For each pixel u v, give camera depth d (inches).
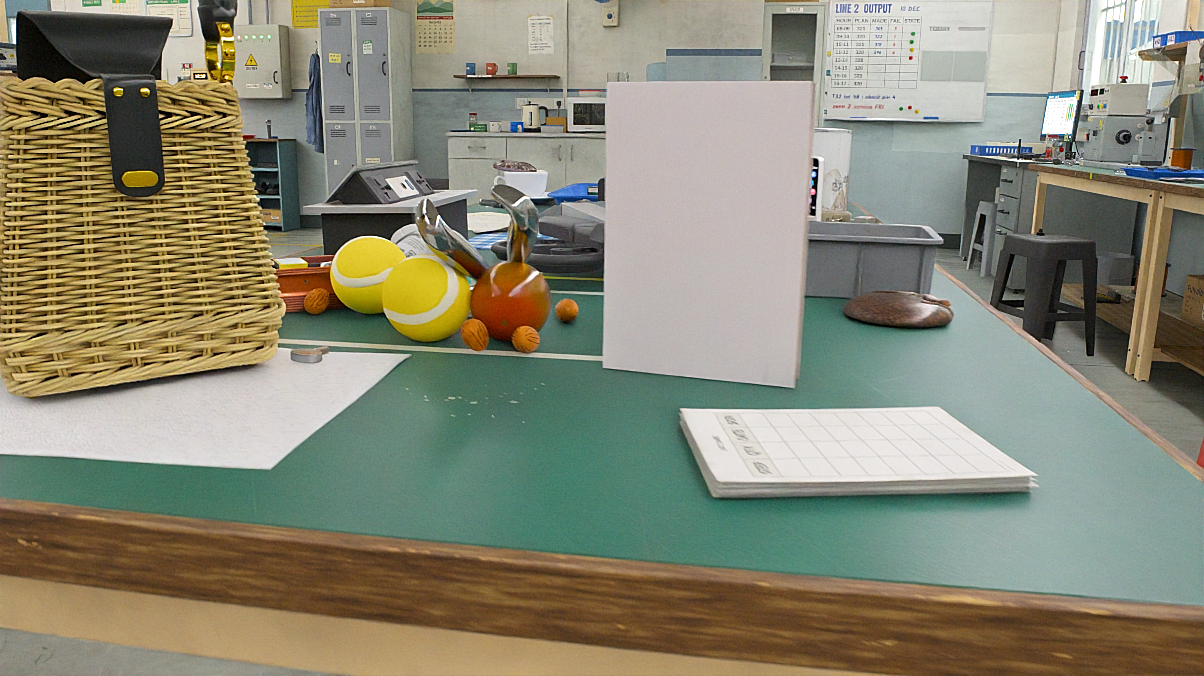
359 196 40.29
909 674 12.80
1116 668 12.26
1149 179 129.75
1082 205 195.60
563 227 39.19
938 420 19.13
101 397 20.87
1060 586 12.78
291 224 306.61
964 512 15.29
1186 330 144.00
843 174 59.38
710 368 23.12
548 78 286.51
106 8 308.71
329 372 23.34
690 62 134.86
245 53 296.55
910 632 12.66
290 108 304.98
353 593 14.11
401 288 25.84
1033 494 16.05
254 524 14.57
